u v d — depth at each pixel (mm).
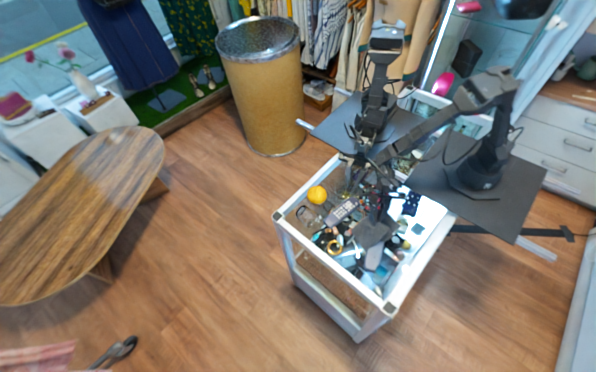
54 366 1035
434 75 1717
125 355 1552
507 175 967
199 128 2647
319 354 1480
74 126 2080
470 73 1438
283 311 1621
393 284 1324
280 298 1665
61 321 1690
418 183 978
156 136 1938
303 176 2201
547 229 1780
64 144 2095
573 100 1451
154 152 1844
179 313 1662
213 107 2795
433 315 1545
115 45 2031
